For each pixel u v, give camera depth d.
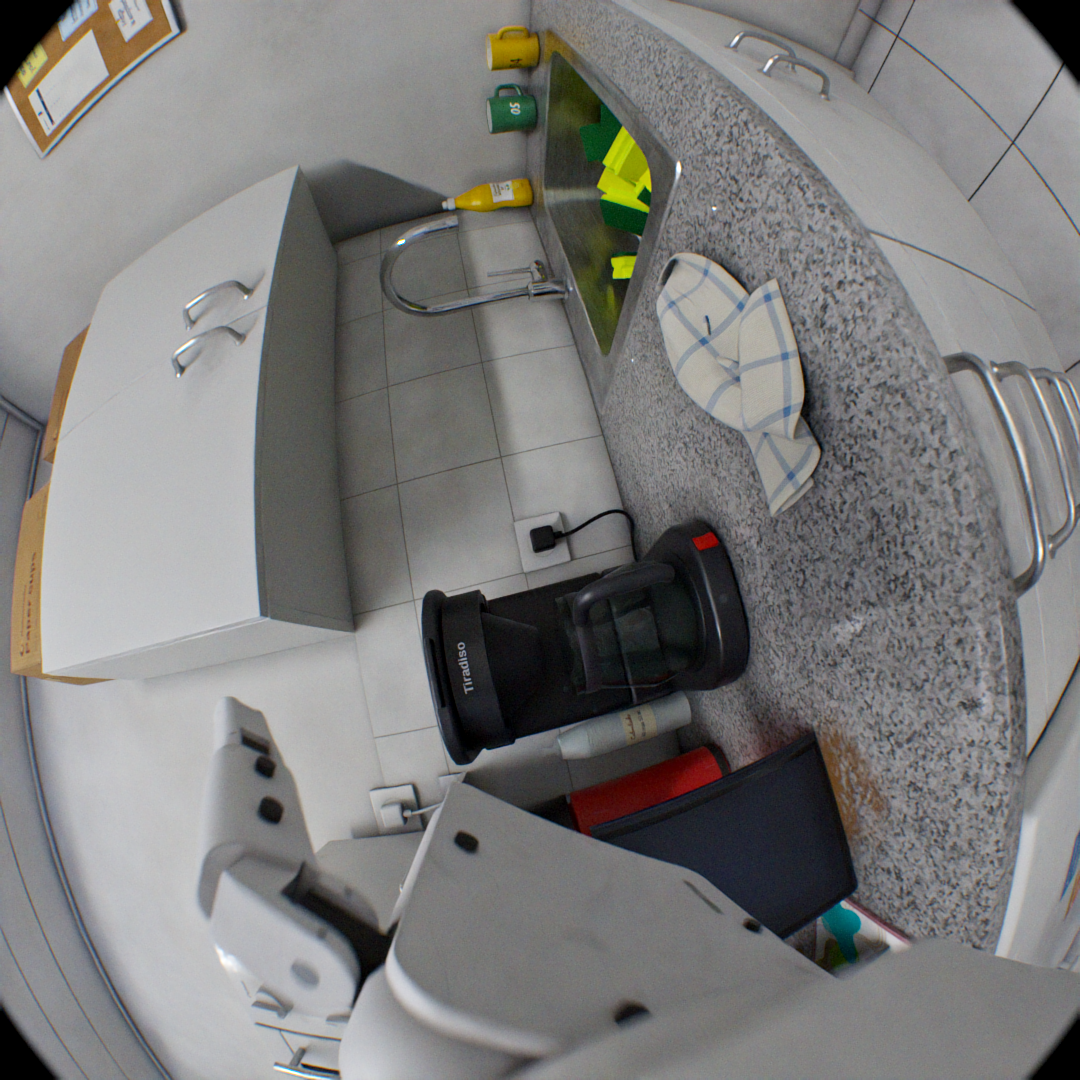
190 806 0.594
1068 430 0.226
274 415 0.504
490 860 0.062
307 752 0.647
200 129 0.409
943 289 0.226
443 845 0.059
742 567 0.394
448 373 0.798
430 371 0.798
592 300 0.706
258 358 0.469
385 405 0.778
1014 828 0.097
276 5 0.250
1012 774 0.104
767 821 0.269
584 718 0.543
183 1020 0.411
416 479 0.750
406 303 0.696
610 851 0.095
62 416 0.479
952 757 0.150
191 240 0.531
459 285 0.848
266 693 0.662
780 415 0.246
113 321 0.490
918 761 0.180
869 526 0.217
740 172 0.228
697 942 0.053
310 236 0.667
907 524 0.184
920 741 0.179
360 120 0.592
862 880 0.222
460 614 0.411
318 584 0.579
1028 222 0.251
